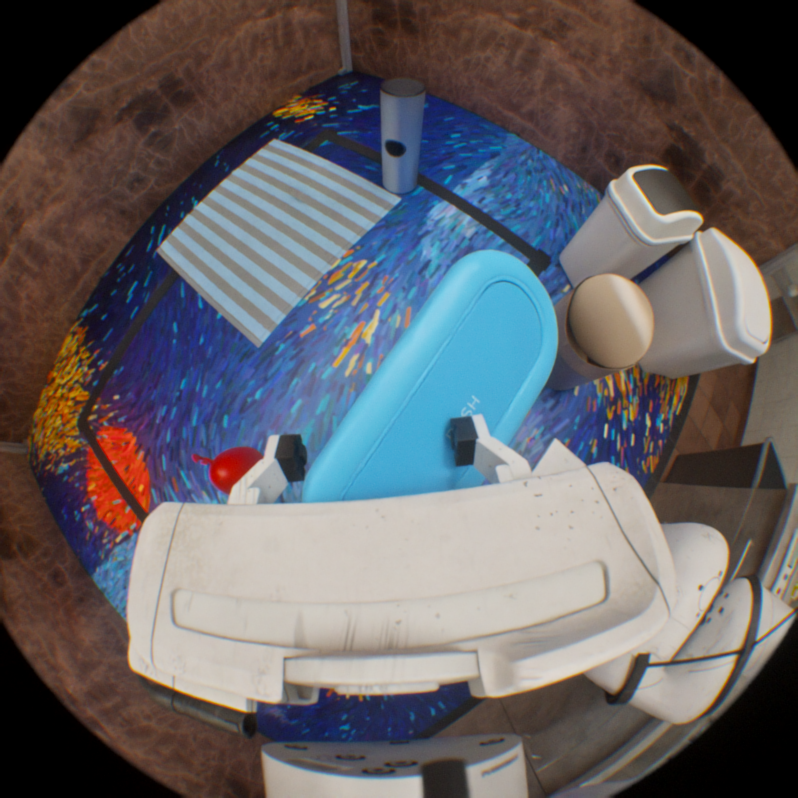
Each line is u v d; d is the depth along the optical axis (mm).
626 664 150
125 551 440
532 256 530
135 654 67
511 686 55
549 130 511
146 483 463
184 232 532
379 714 406
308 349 500
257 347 500
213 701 61
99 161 315
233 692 59
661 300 435
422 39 432
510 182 557
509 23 293
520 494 108
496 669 62
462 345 155
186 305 510
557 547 90
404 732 397
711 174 294
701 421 1269
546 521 98
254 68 429
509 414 181
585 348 389
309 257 522
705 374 1308
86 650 246
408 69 547
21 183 158
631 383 501
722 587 459
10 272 248
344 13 398
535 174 563
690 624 140
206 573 90
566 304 362
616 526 91
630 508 93
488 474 145
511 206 546
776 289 1154
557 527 96
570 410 492
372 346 502
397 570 92
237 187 548
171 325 504
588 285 350
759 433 1049
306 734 389
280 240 527
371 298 513
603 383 500
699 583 152
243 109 520
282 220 534
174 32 187
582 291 357
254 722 63
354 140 568
